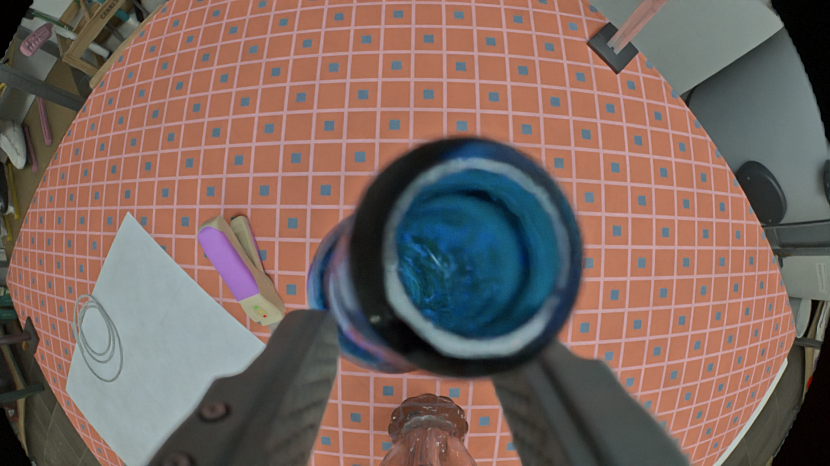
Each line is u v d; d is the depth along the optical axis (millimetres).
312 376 67
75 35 721
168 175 493
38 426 1349
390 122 475
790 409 1052
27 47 425
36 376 1343
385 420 465
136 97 503
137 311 491
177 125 495
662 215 450
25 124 896
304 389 63
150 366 488
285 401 53
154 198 494
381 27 480
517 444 56
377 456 464
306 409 63
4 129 687
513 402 62
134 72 505
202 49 497
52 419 1331
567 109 462
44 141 878
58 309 506
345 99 479
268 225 481
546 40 466
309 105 482
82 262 502
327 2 486
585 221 457
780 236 1003
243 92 489
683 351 441
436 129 471
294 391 58
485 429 457
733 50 600
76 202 506
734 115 835
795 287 935
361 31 481
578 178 459
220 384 55
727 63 655
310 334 77
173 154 494
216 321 482
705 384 435
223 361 480
